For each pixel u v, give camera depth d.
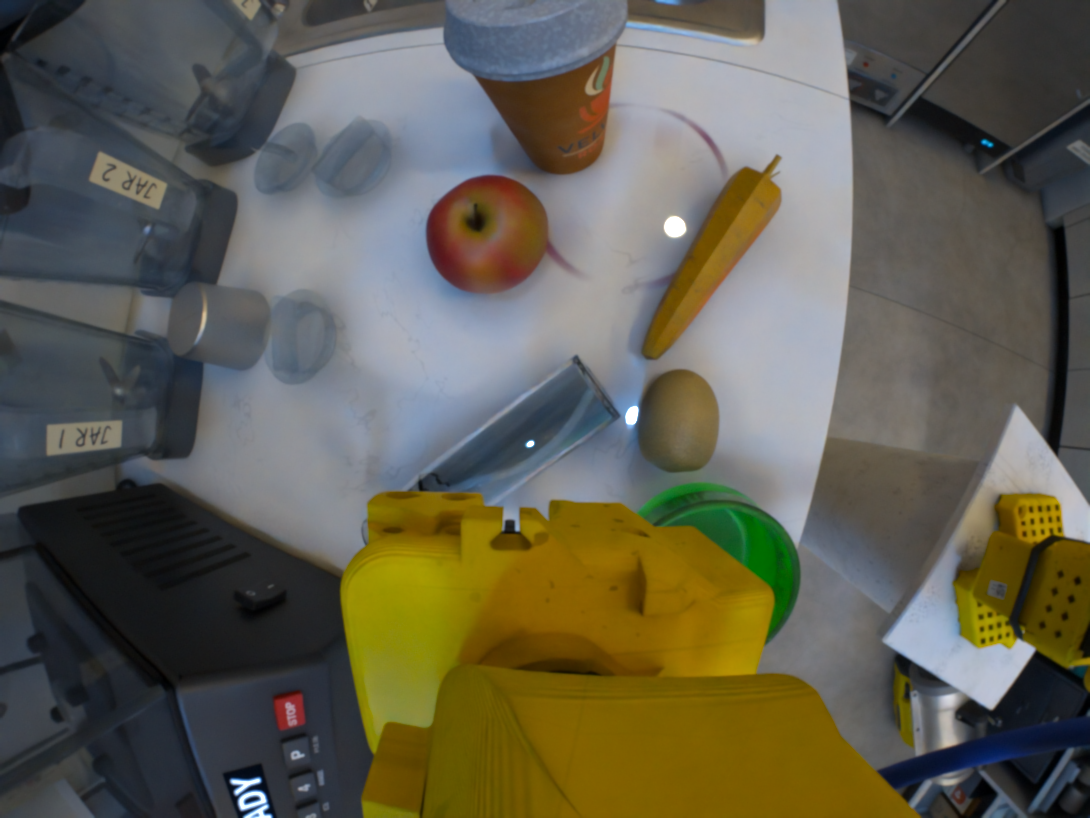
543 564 0.051
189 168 0.269
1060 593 0.095
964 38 0.528
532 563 0.051
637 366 0.226
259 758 0.128
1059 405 0.917
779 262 0.215
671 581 0.051
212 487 0.265
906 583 0.226
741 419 0.220
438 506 0.066
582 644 0.050
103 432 0.143
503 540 0.054
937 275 1.012
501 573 0.050
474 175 0.234
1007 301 0.971
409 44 0.239
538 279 0.231
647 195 0.223
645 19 0.215
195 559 0.188
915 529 0.231
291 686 0.145
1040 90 0.510
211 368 0.263
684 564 0.057
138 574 0.148
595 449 0.230
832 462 0.401
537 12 0.104
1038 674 0.700
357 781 0.188
